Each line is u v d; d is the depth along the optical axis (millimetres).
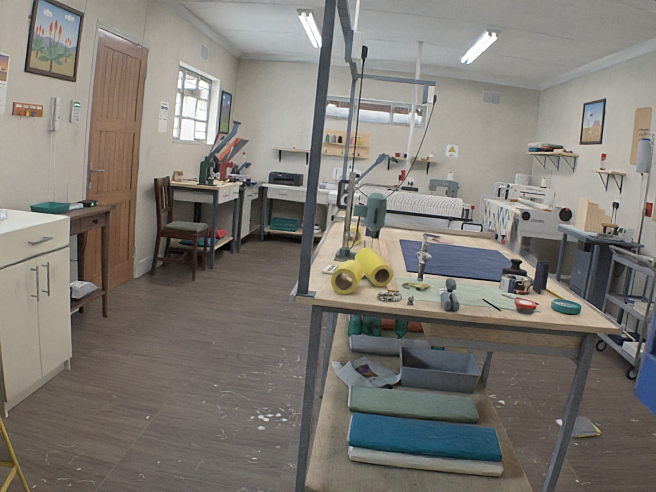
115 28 3605
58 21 2839
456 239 2902
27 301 2188
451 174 7059
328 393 2362
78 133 3359
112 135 3899
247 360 3126
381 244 2435
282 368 3066
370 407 2181
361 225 3077
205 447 2134
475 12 4071
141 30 4062
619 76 4513
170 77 4883
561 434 1538
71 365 2708
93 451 1956
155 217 4996
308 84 7274
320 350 3416
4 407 2042
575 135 5638
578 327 1422
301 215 7585
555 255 5992
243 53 7205
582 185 5351
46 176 3037
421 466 1775
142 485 1799
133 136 4289
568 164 5812
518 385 3087
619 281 4293
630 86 4281
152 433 2178
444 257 2259
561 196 5970
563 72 5851
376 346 2896
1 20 2307
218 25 5518
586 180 5250
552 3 3471
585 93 5376
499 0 3647
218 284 4747
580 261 4409
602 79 4917
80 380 2554
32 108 2751
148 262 4898
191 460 2021
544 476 2089
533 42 4723
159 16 4365
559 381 3178
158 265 5171
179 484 1847
